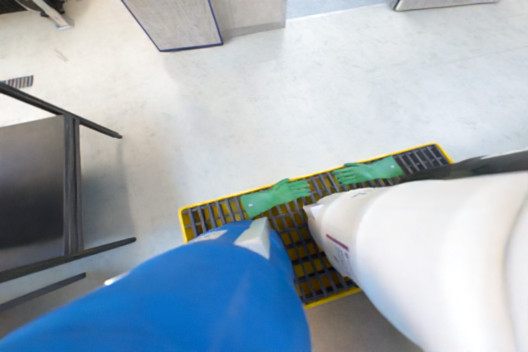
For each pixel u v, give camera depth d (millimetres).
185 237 520
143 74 927
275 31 1051
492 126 821
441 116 840
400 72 939
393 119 833
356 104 863
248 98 874
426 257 124
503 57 981
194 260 164
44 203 467
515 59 976
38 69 936
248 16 946
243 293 129
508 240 94
